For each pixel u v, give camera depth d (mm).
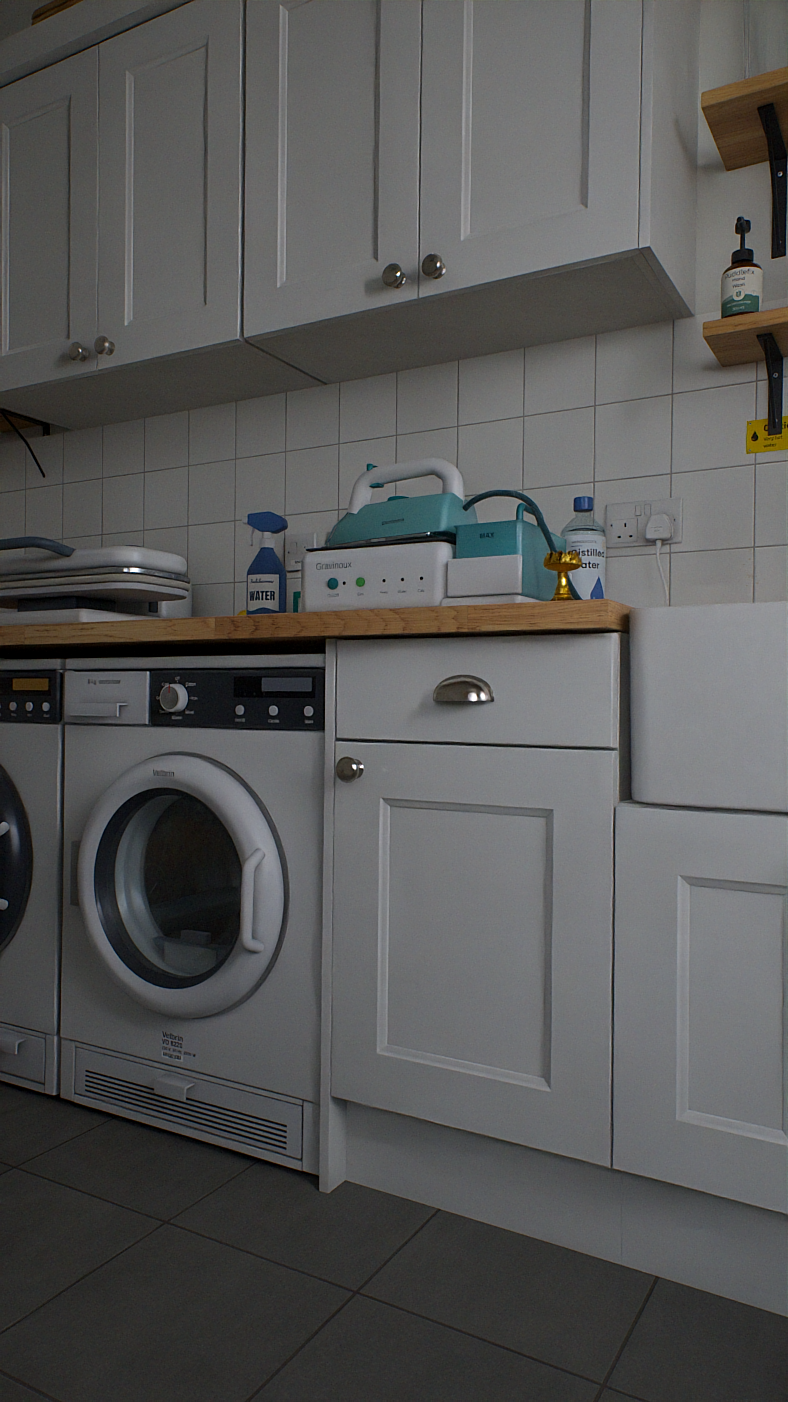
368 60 1812
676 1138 1251
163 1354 1146
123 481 2534
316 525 2229
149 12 2056
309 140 1877
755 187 1765
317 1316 1218
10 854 1848
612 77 1571
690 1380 1114
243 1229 1414
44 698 1856
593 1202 1357
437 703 1428
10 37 2247
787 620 1186
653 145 1548
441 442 2070
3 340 2306
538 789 1348
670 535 1803
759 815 1208
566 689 1329
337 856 1513
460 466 2047
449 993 1424
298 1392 1086
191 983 1628
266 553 2017
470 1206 1450
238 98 1953
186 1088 1650
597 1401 1079
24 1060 1883
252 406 2324
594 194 1584
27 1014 1878
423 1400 1076
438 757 1426
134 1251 1357
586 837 1313
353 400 2181
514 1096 1363
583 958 1314
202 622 1602
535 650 1352
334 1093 1513
